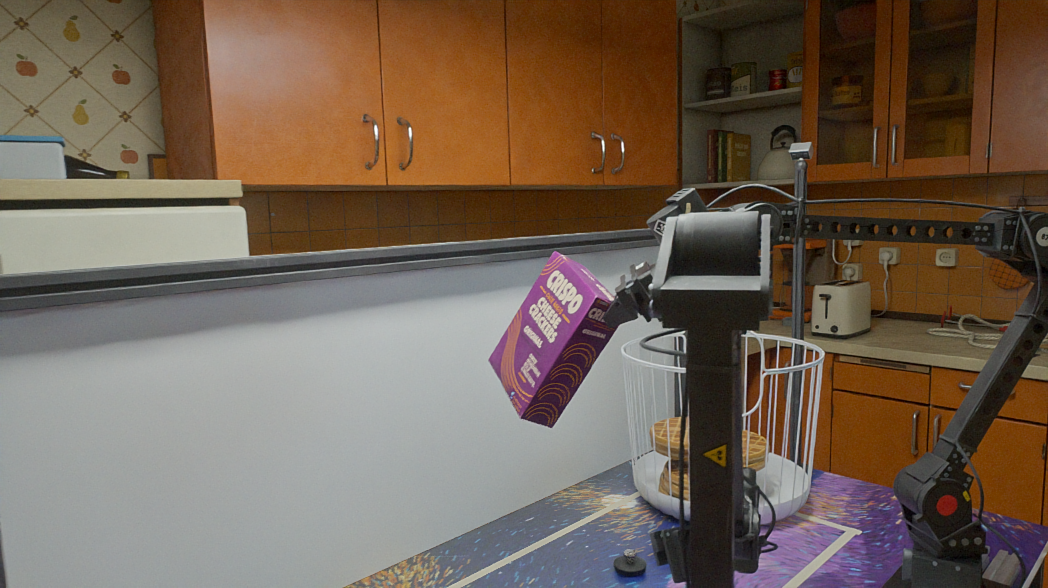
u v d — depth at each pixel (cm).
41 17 146.5
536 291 107.3
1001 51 212.4
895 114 236.1
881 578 114.3
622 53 223.7
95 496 89.7
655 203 293.9
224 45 140.6
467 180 184.9
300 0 150.6
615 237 154.5
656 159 239.8
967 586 98.3
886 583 106.2
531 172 200.4
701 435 52.3
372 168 165.1
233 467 102.1
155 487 94.7
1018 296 244.4
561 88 206.2
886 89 237.3
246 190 170.7
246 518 104.0
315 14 153.1
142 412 93.0
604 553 125.3
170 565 96.8
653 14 232.9
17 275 79.2
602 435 162.7
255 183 146.8
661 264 53.5
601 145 214.6
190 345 96.7
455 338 129.7
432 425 127.3
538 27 198.2
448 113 179.2
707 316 49.9
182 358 96.0
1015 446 200.3
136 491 93.1
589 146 216.3
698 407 51.8
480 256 127.3
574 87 209.9
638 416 172.2
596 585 114.8
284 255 102.1
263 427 104.9
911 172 234.4
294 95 151.2
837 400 237.0
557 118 205.9
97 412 89.2
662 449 141.5
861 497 145.5
